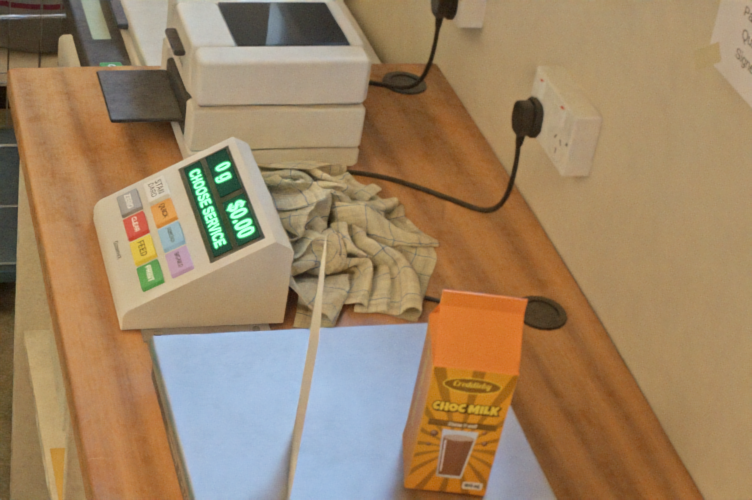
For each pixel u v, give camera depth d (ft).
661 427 4.929
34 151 6.148
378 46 7.748
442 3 6.345
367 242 5.514
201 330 5.249
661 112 4.897
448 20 6.774
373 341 4.942
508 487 4.408
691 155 4.714
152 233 5.429
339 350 4.899
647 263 5.050
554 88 5.479
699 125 4.651
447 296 4.141
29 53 12.460
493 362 4.125
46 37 12.223
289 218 5.536
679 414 4.852
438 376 4.154
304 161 5.990
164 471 4.708
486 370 4.124
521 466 4.482
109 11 7.822
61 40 8.424
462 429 4.245
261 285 5.194
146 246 5.364
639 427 4.927
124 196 5.632
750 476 4.404
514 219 5.897
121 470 4.706
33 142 6.203
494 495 4.380
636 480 4.720
